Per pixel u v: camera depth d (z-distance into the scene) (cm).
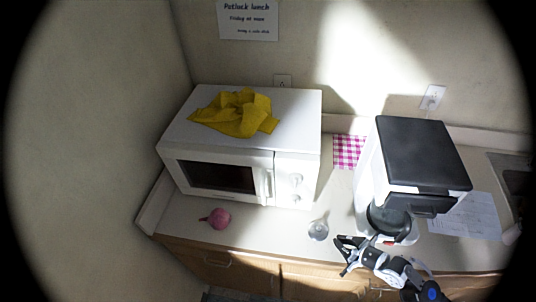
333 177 89.9
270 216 80.0
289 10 73.6
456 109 87.8
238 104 74.2
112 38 55.6
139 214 71.5
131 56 63.5
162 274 89.1
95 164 55.1
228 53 88.6
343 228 75.6
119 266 65.0
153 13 69.9
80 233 51.2
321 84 91.7
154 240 78.8
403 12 67.2
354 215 78.5
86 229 53.0
